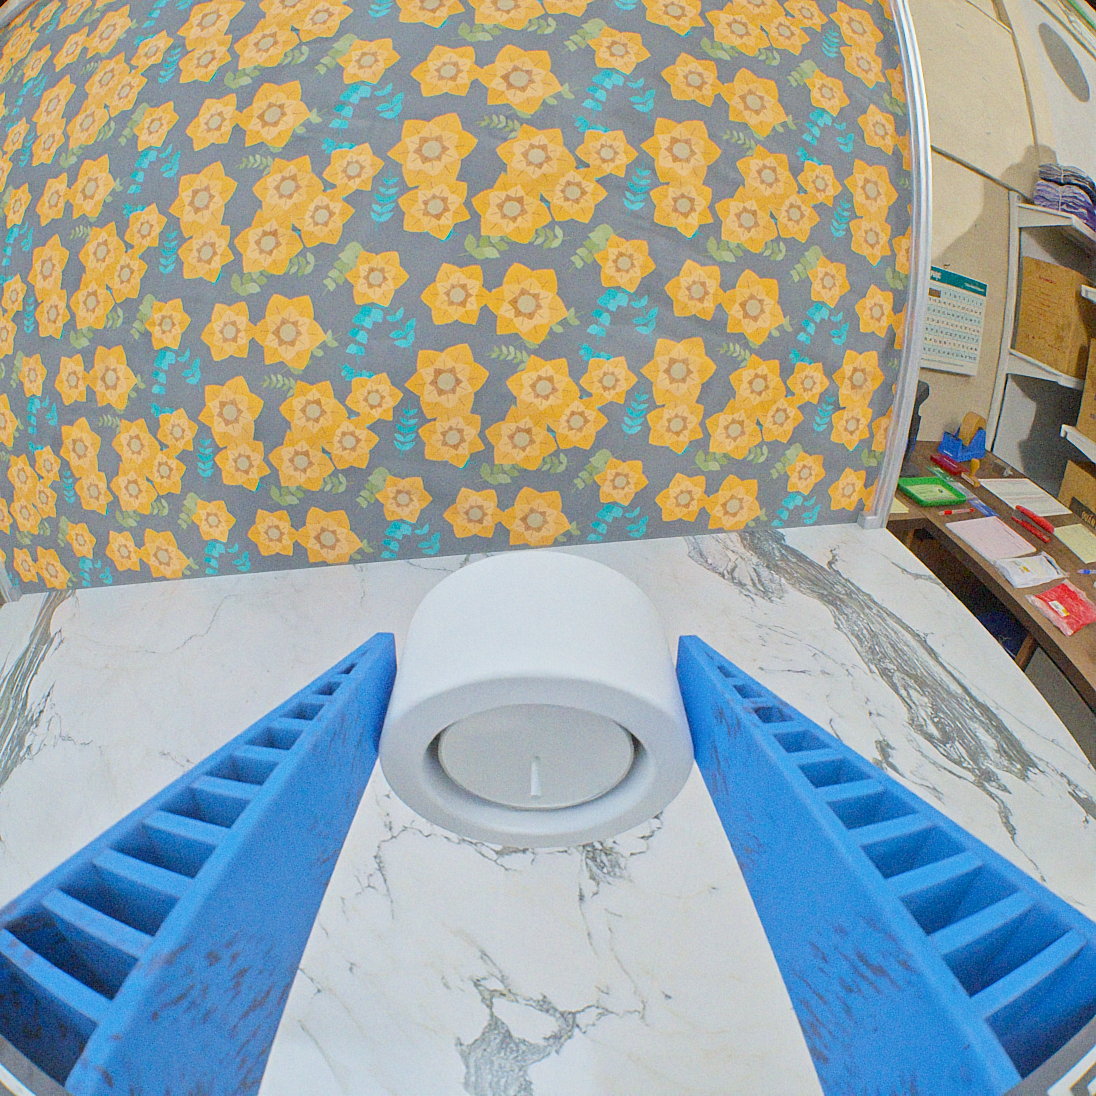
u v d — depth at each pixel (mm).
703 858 294
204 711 396
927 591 507
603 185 410
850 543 595
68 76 205
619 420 535
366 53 310
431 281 443
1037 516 897
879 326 499
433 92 344
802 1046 176
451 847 308
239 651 462
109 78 236
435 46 317
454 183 396
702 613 499
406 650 107
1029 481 1163
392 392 493
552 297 464
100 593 542
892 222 432
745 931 248
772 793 64
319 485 532
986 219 1028
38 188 279
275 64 296
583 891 281
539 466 552
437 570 571
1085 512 1029
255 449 501
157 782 327
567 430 535
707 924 256
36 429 430
